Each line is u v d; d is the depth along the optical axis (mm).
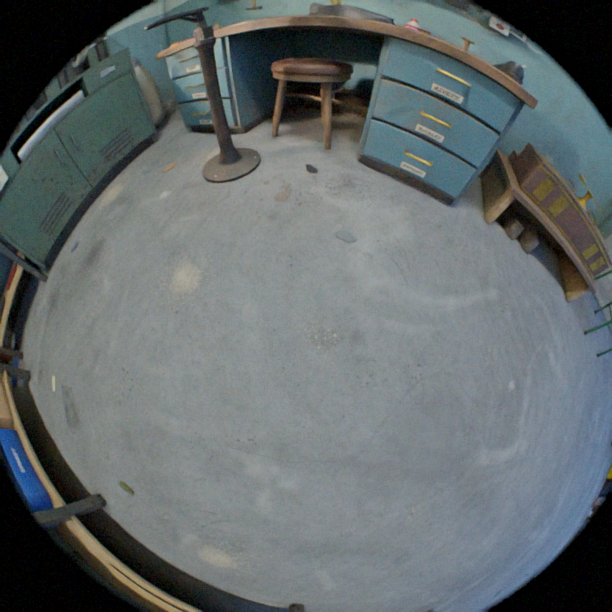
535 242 617
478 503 371
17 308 437
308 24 212
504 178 575
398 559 313
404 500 400
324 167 734
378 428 469
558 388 494
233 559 302
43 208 348
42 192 295
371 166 756
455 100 317
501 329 564
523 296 615
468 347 541
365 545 346
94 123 357
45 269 552
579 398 466
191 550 292
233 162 683
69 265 564
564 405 465
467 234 678
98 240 605
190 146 794
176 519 336
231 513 371
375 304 566
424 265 615
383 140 586
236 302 550
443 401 491
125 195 686
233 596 205
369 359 521
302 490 411
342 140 816
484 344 546
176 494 370
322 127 856
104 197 694
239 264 584
